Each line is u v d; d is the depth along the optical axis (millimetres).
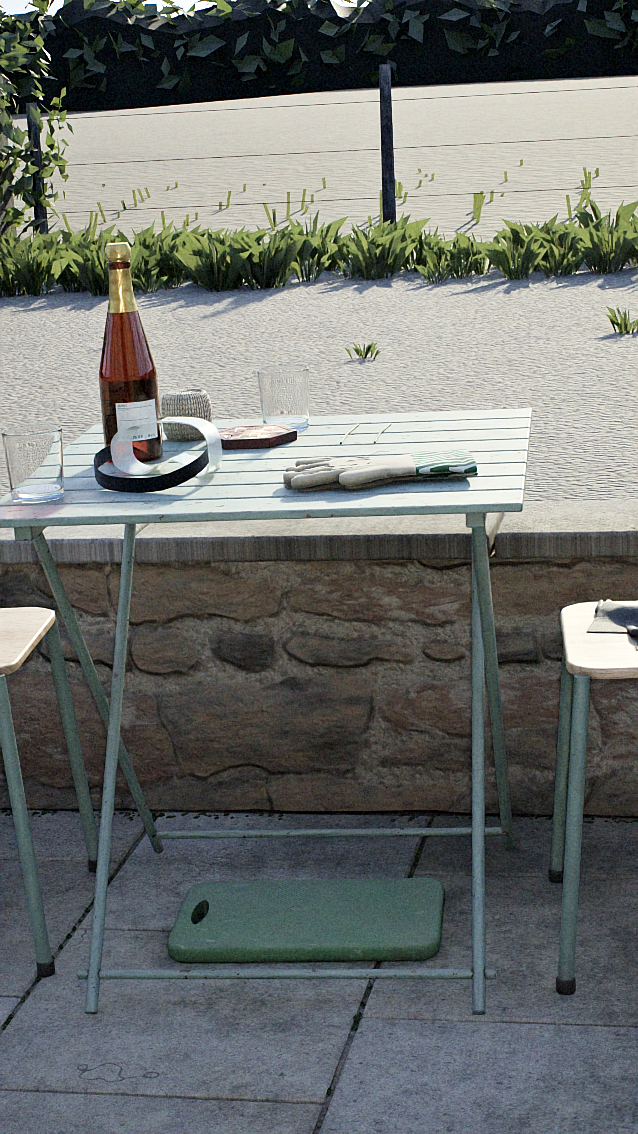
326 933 2968
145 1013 2814
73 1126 2520
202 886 3167
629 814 3428
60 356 9651
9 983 2934
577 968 2871
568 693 3076
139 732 3568
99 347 9891
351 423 3136
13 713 3597
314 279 12451
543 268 11775
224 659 3508
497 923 3035
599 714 3416
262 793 3555
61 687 3232
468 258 12165
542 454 6603
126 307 2879
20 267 12293
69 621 2829
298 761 3527
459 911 3086
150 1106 2559
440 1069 2607
